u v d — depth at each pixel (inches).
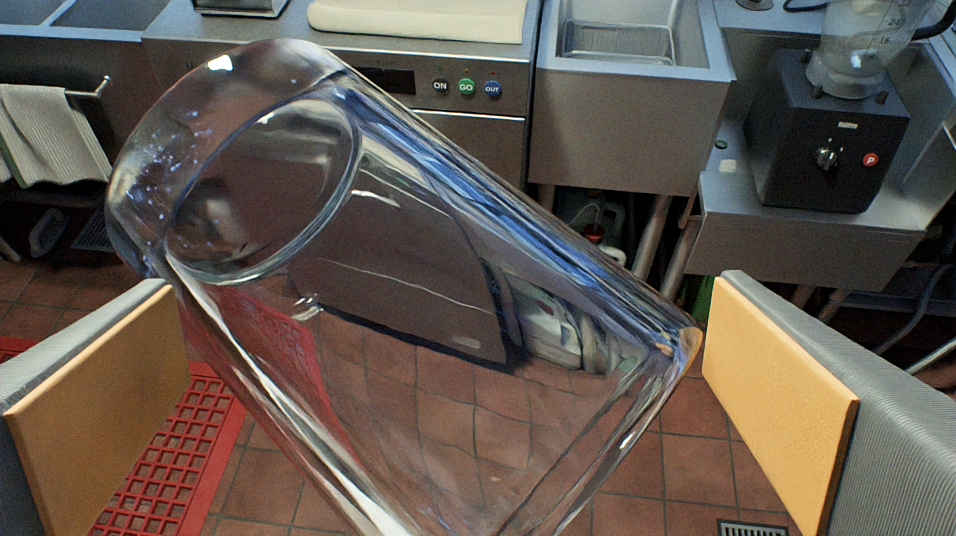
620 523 52.00
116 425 3.19
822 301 58.60
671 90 41.43
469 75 37.43
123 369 3.27
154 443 56.36
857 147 40.34
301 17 39.40
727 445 56.27
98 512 3.01
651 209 51.95
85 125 48.47
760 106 45.10
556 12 45.91
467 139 41.15
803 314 3.25
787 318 3.20
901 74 45.76
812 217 43.64
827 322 59.69
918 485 2.17
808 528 2.83
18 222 73.94
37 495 2.60
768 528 51.53
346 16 37.44
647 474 54.61
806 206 43.66
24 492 2.55
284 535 51.31
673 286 58.32
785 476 3.05
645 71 41.10
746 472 54.66
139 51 44.27
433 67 37.32
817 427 2.76
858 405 2.53
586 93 42.45
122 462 3.24
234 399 58.78
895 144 39.90
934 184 41.59
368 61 37.55
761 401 3.30
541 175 48.52
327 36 37.94
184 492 53.53
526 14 39.57
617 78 41.27
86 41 44.13
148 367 3.53
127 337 3.32
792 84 40.94
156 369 3.63
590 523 52.04
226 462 55.15
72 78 46.86
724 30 44.65
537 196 52.33
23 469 2.55
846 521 2.60
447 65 37.10
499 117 39.55
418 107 39.70
